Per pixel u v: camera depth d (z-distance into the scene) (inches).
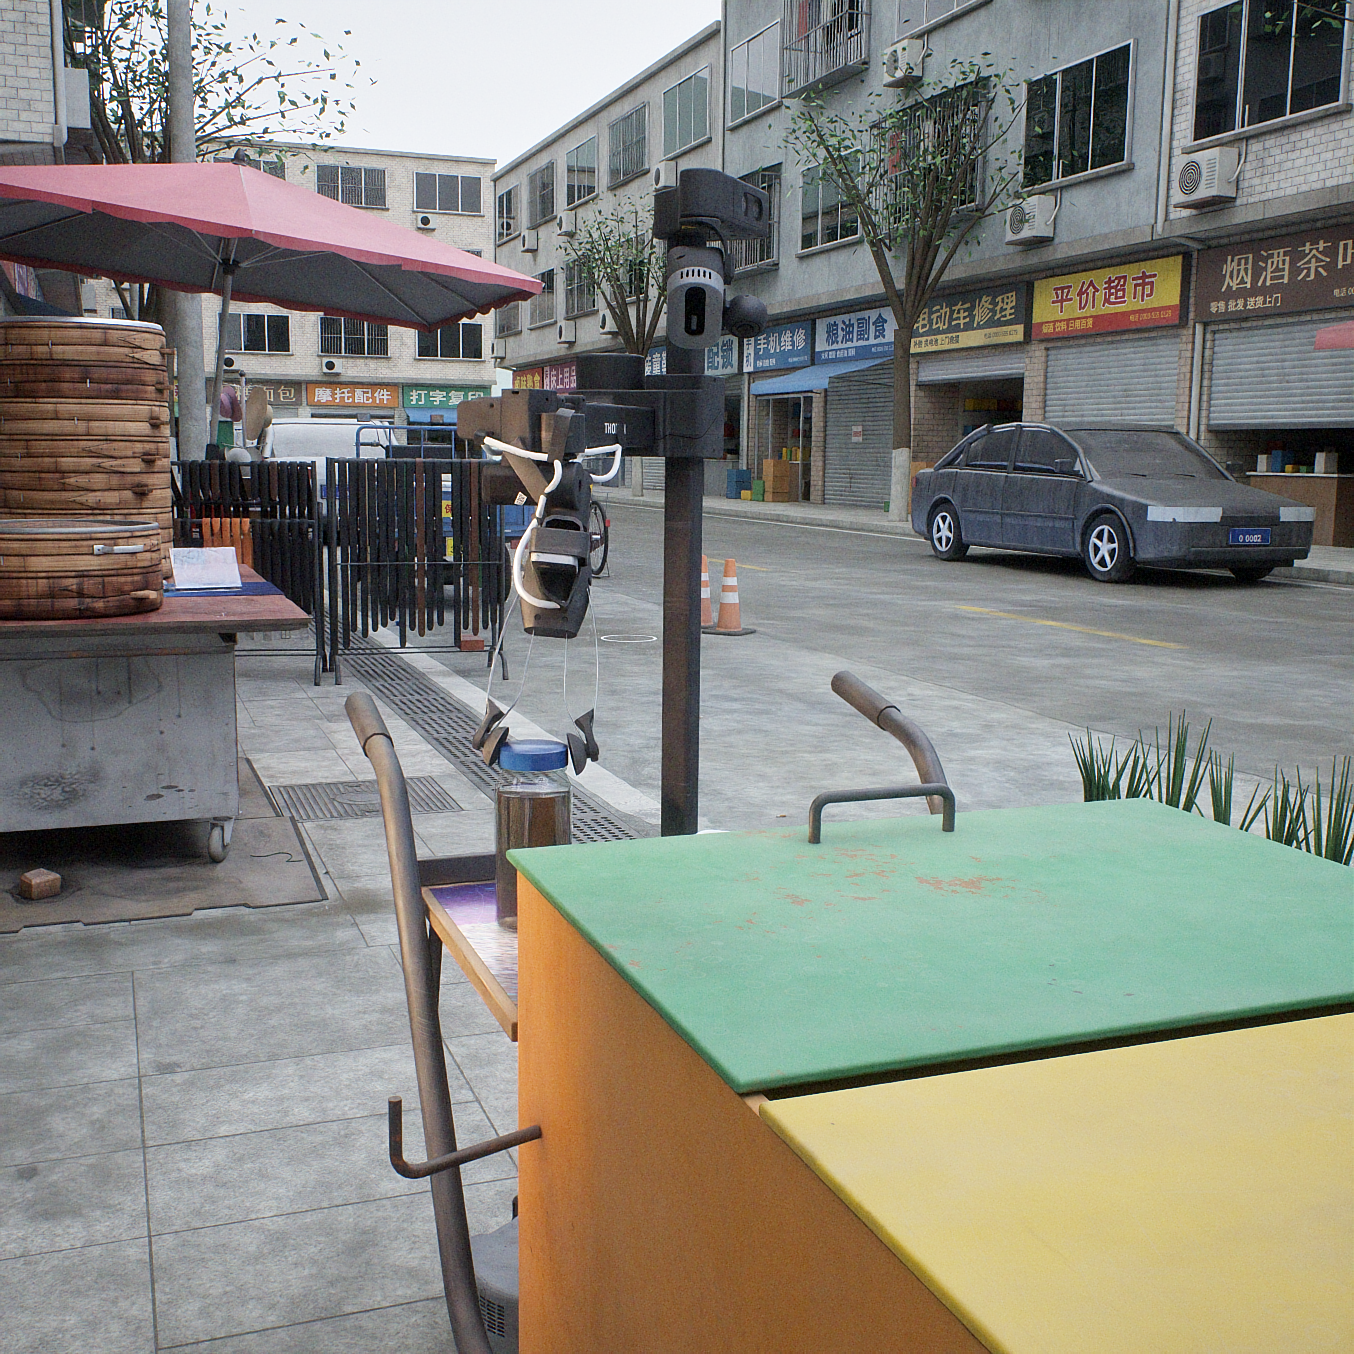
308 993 122.32
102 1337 74.81
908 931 37.89
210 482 280.95
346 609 282.67
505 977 49.85
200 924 139.44
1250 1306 21.33
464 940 53.62
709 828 177.63
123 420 180.32
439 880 60.36
